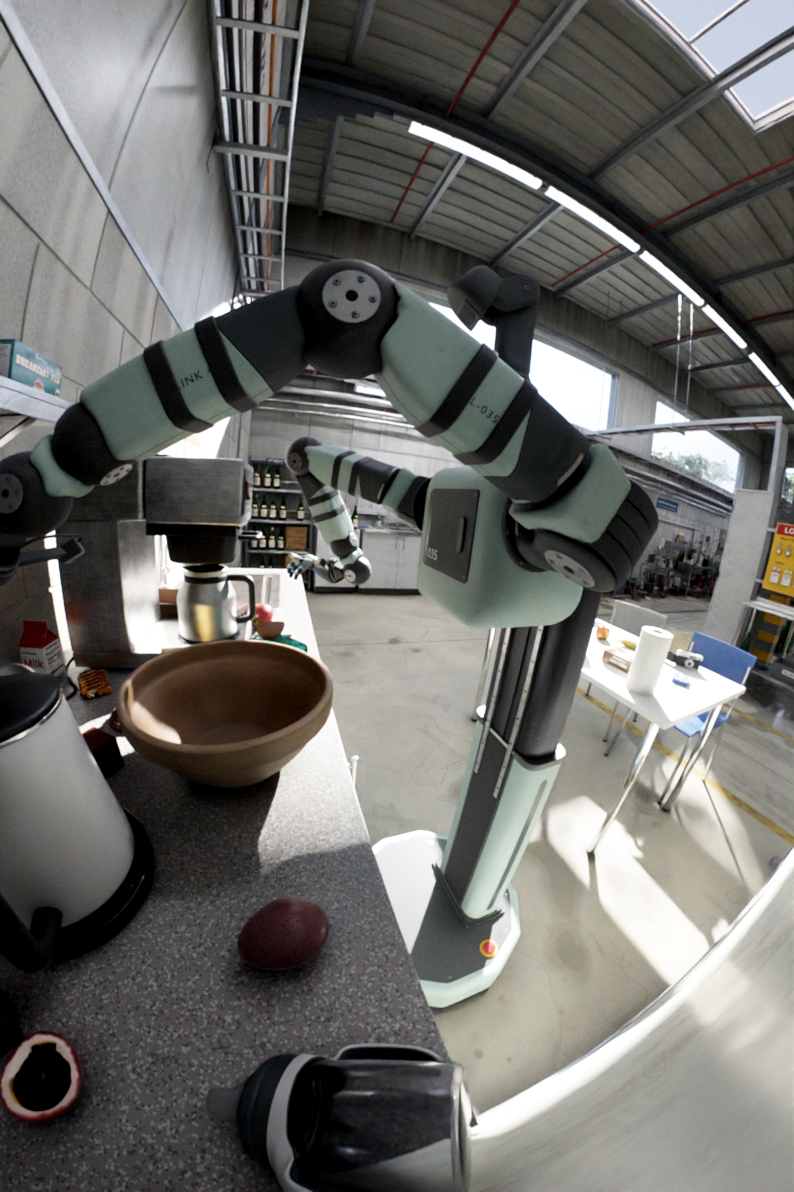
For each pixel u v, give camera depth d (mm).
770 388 5625
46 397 287
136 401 192
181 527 583
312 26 1073
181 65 394
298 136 2276
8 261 283
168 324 1032
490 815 690
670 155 1828
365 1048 145
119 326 700
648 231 2891
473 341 221
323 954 226
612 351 5667
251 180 1549
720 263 3015
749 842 1120
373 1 872
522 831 654
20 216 263
